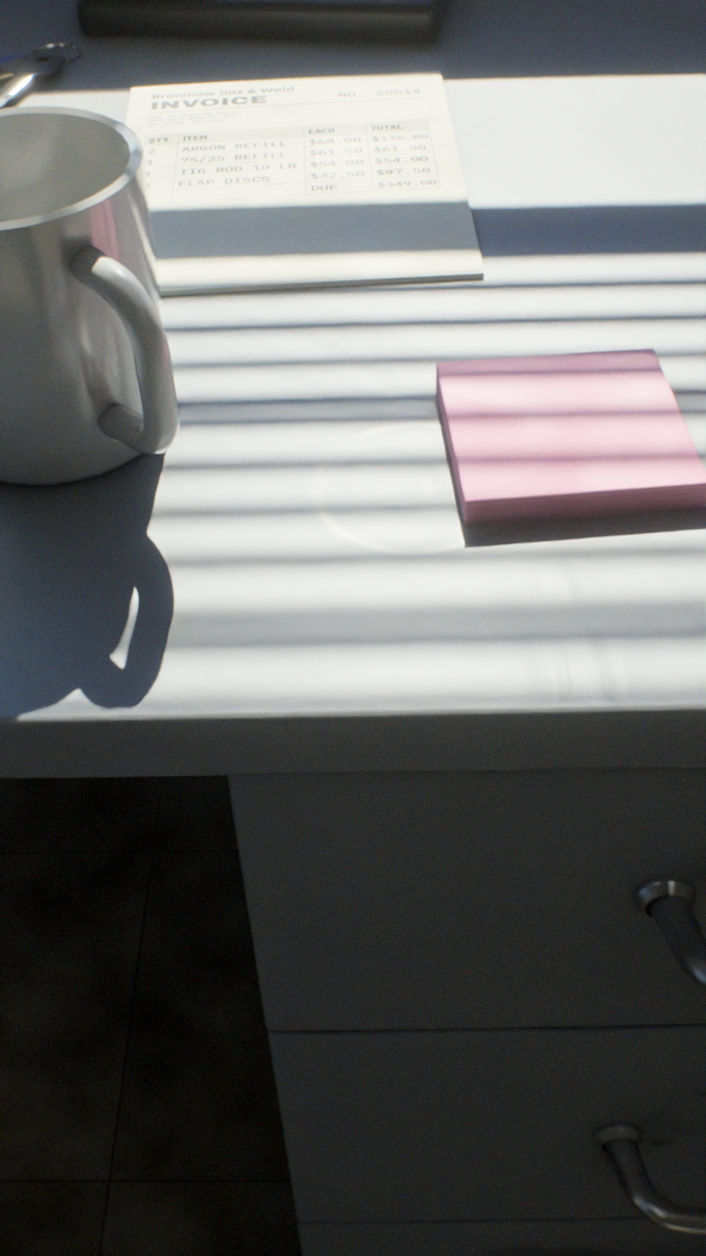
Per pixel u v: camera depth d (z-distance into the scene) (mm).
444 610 417
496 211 590
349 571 431
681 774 434
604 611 415
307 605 421
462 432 463
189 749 398
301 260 562
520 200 597
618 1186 627
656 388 477
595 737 393
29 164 467
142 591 428
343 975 511
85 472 463
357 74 697
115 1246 1021
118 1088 1112
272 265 560
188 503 458
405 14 711
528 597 420
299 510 453
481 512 441
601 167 616
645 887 470
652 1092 569
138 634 415
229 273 557
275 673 401
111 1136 1083
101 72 712
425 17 711
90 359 437
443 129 644
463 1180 624
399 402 494
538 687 394
